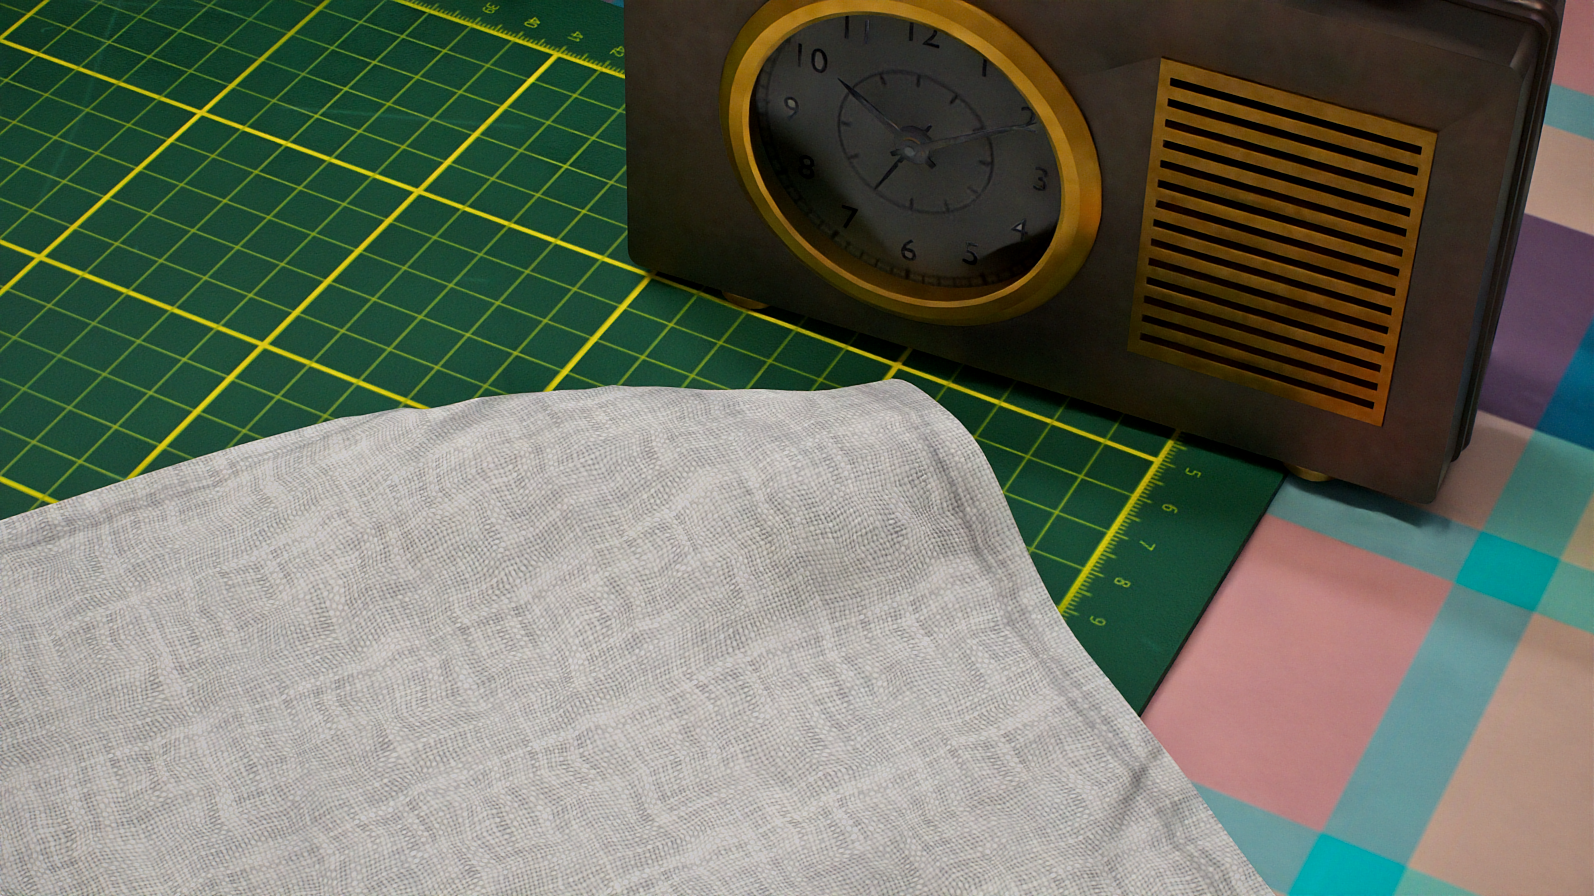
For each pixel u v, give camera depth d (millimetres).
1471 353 514
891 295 546
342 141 601
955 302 541
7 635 502
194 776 482
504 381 551
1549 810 488
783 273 557
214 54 620
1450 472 543
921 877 470
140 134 601
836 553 506
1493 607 520
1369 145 488
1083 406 550
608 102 611
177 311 563
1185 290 523
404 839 473
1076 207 517
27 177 591
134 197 587
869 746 489
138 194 588
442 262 575
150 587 510
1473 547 530
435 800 479
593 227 583
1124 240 521
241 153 597
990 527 511
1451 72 474
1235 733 498
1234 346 525
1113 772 487
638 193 559
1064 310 535
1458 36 474
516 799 480
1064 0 495
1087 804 482
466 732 489
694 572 504
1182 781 486
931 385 553
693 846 474
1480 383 528
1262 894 473
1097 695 498
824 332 563
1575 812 487
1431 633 515
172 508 524
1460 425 532
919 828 477
